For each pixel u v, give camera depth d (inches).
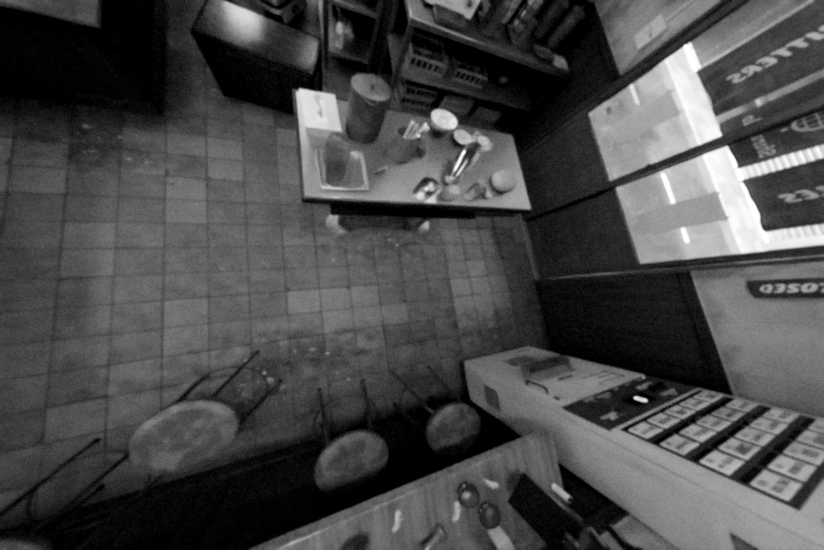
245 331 53.52
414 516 25.98
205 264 53.50
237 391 50.81
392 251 70.20
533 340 81.70
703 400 37.08
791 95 41.83
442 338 69.99
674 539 26.92
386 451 37.89
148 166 53.59
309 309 59.10
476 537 26.98
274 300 56.80
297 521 34.57
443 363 68.49
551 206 79.74
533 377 51.91
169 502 40.03
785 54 42.28
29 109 48.55
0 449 38.66
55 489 39.75
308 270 60.90
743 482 22.81
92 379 43.81
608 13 59.72
